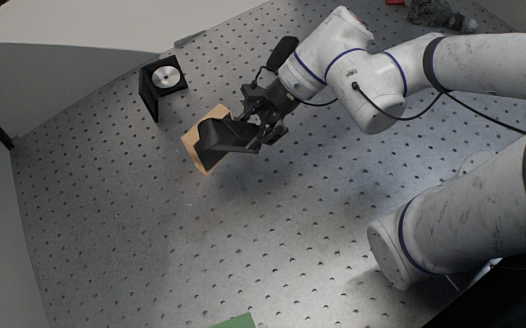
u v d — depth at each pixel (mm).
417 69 735
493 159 448
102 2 1272
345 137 1236
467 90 644
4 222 1083
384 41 1446
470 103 1249
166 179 1234
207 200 1177
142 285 1055
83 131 1395
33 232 1187
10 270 968
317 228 1088
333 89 784
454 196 527
